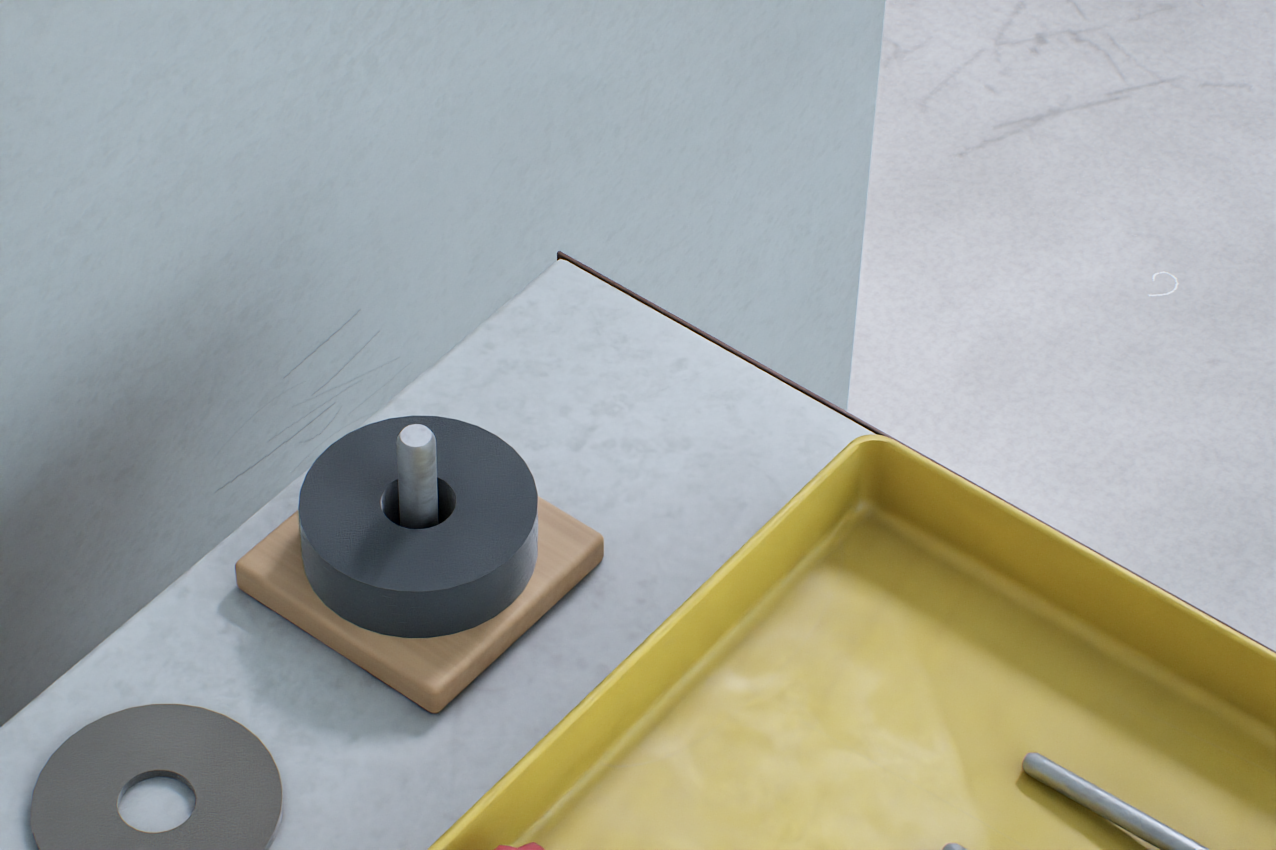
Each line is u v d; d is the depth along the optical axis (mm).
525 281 1178
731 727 845
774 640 866
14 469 980
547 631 872
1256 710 845
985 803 830
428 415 925
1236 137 2241
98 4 910
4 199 916
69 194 939
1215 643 840
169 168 972
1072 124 2247
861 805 829
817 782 834
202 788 830
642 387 934
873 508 896
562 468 912
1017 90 2271
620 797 829
